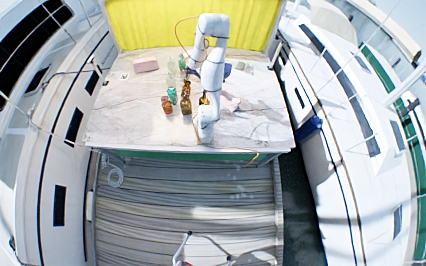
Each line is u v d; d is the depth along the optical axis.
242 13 1.083
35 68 1.164
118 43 1.284
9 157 0.608
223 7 1.047
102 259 1.106
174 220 1.438
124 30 1.172
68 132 1.324
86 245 1.260
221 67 0.551
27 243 0.403
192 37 1.360
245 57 1.408
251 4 0.989
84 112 1.635
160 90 1.174
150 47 1.425
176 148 0.984
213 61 0.533
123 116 1.061
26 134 0.706
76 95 1.433
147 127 1.032
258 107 1.149
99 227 1.290
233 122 1.081
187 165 1.704
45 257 0.535
